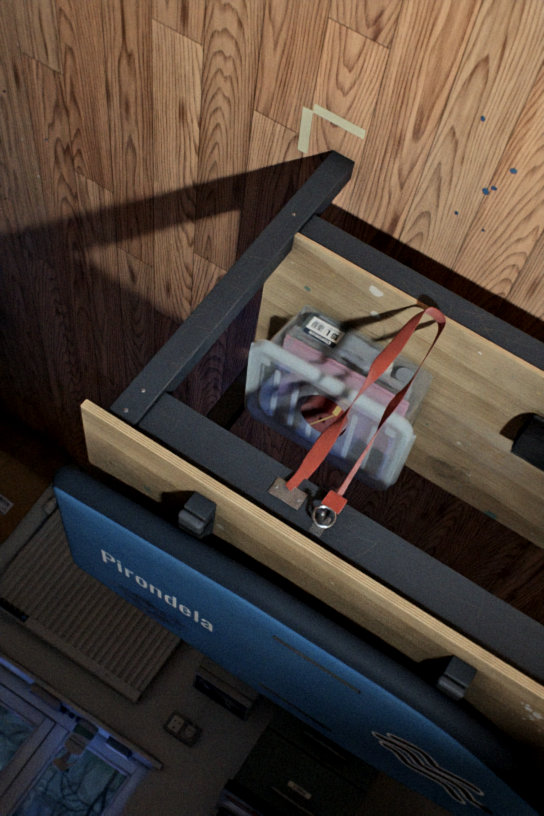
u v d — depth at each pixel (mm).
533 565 2840
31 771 4015
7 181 2848
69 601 4128
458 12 1588
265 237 1862
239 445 1653
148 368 1693
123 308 3051
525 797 1523
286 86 1930
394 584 1564
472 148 1787
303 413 1980
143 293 2905
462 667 1516
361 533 1600
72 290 3155
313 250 1881
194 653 4176
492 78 1648
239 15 1857
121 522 1633
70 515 1745
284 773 3387
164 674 4118
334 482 3154
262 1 1800
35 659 4088
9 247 3173
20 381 4081
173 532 1611
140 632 4098
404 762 1755
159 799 3880
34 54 2310
